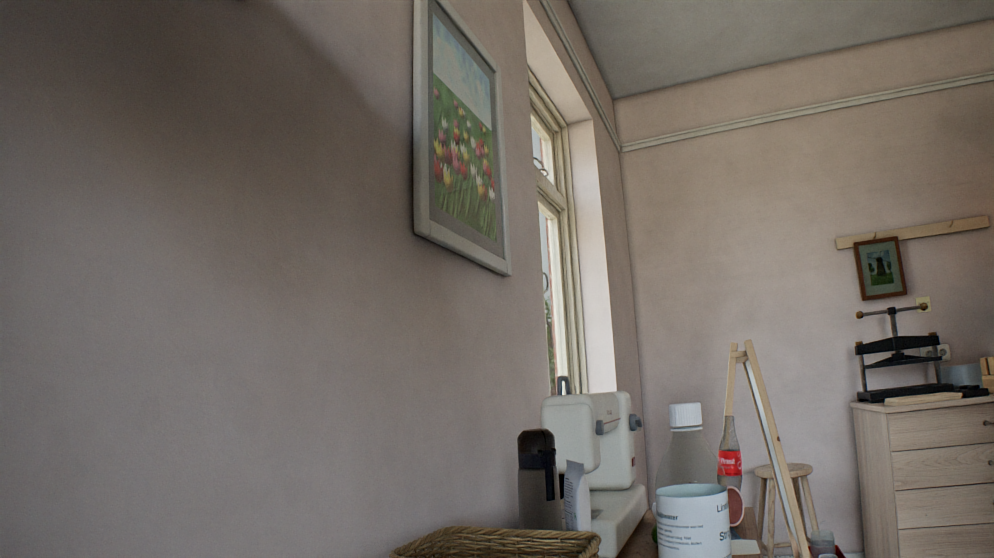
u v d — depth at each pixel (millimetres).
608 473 1169
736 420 2845
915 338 2336
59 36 399
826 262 2765
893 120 2702
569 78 2308
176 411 479
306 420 645
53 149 391
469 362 1084
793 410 2727
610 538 882
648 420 3049
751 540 923
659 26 2711
